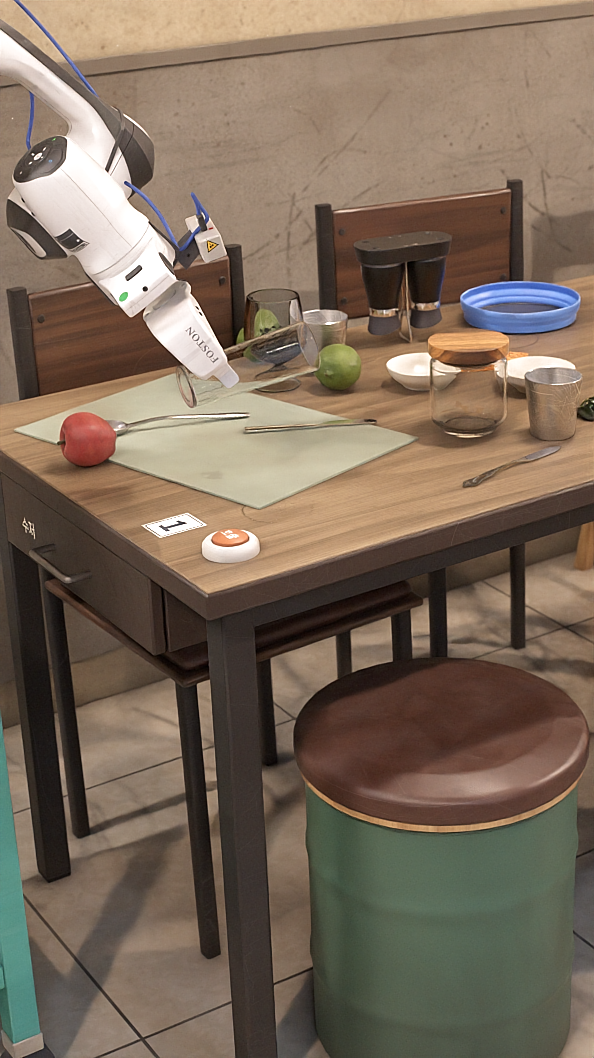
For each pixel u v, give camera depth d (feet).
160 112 9.058
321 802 6.606
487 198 9.390
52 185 5.787
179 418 7.264
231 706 6.106
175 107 9.095
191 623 6.348
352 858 6.536
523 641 10.427
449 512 6.329
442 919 6.467
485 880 6.423
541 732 6.593
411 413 7.351
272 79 9.350
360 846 6.483
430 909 6.458
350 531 6.200
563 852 6.647
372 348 8.232
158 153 9.127
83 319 7.920
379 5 9.571
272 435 7.131
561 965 6.867
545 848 6.523
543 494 6.464
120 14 8.776
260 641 7.382
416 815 6.266
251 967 6.556
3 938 6.609
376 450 6.924
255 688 6.140
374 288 8.110
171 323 5.937
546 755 6.461
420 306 8.242
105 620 7.721
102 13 8.723
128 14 8.799
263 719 9.186
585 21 10.356
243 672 6.088
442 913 6.455
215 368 5.990
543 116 10.412
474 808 6.247
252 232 9.587
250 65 9.252
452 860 6.373
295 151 9.569
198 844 7.532
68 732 8.480
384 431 7.126
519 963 6.640
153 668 10.172
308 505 6.442
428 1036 6.697
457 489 6.534
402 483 6.611
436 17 9.795
